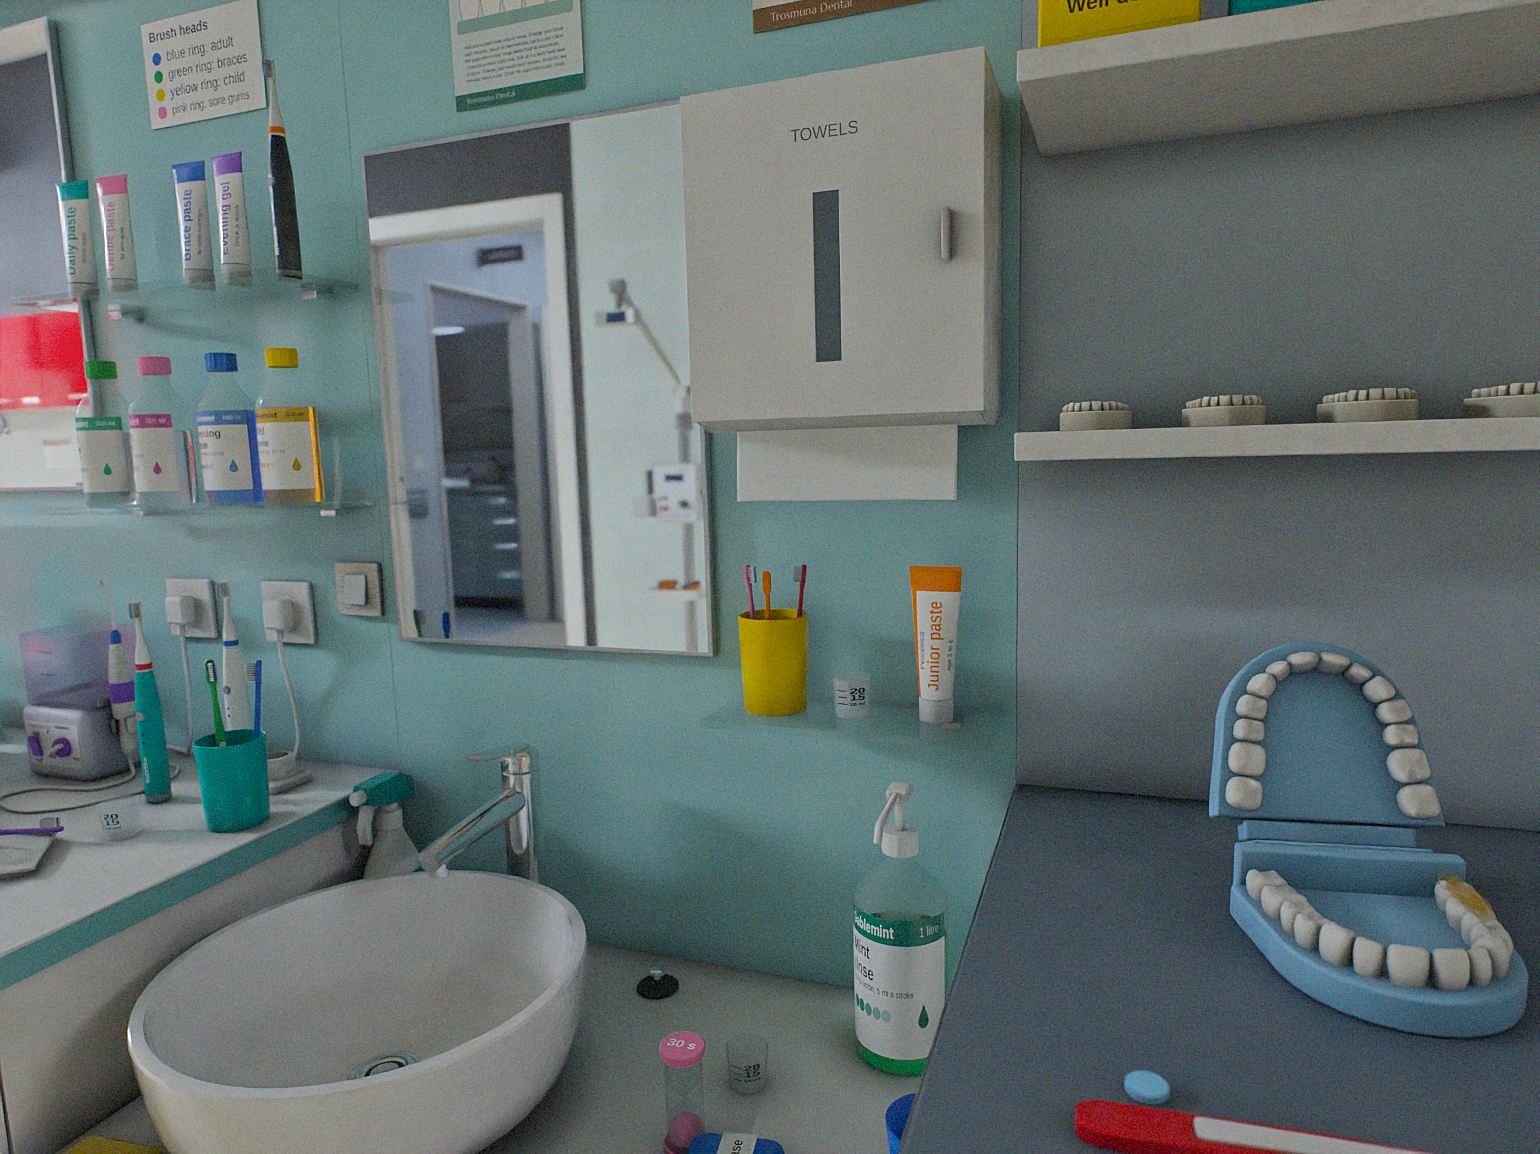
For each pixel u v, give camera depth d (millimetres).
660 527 1098
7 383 1442
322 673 1322
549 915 1050
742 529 1078
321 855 1177
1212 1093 528
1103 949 679
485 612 1198
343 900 1087
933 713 954
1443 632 858
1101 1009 608
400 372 1193
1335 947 606
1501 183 800
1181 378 904
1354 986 589
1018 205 932
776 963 1138
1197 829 881
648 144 1040
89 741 1275
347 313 1225
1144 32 689
